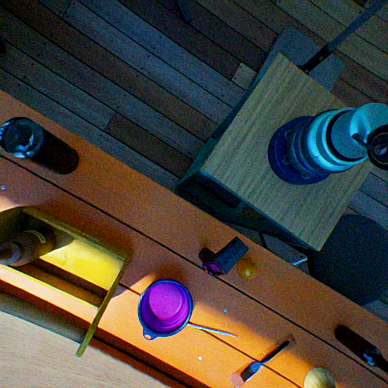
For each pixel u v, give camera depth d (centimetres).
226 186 70.1
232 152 70.1
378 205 180.0
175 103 162.8
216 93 166.4
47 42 153.6
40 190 62.5
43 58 153.1
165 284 65.7
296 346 70.3
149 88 160.8
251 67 169.8
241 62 170.2
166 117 163.4
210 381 67.1
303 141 57.7
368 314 73.2
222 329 67.8
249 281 68.9
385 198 180.7
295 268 70.7
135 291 65.7
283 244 170.7
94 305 57.6
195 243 67.2
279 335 69.8
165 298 65.7
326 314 71.6
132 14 160.2
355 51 179.4
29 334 57.1
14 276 61.5
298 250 171.0
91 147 64.2
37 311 35.4
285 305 70.1
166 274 66.1
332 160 54.1
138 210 65.4
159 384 60.5
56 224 56.7
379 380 73.0
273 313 69.7
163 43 162.4
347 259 96.0
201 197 149.9
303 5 174.9
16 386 56.8
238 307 68.4
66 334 35.5
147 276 65.4
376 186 180.0
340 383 71.6
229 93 167.5
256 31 170.6
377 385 72.8
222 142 69.8
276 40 167.0
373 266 97.2
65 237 62.3
